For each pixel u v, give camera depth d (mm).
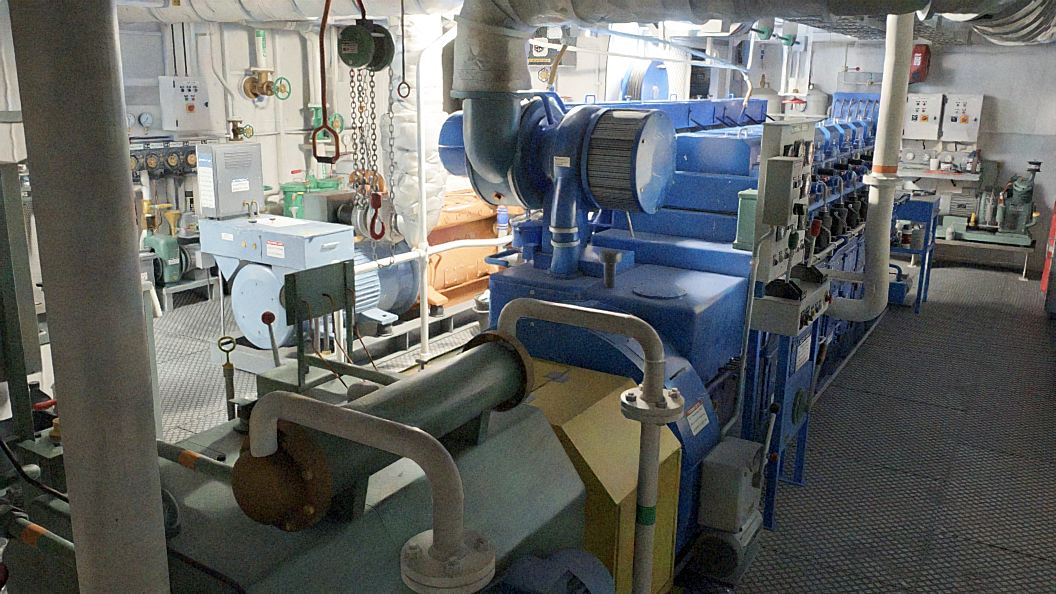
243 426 2123
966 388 4857
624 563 2487
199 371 4897
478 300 5550
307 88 7827
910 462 3885
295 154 7855
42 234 814
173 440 3969
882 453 3975
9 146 3312
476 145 3387
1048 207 7896
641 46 6888
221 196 4762
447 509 1305
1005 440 4148
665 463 2667
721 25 4849
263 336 4768
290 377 2494
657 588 2773
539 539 2094
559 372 2847
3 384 3422
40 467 2033
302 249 4430
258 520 1541
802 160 2915
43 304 3056
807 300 3132
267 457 1519
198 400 4462
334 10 4752
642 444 2034
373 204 3011
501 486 2059
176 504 1620
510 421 2216
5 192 1755
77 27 772
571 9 3044
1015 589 2914
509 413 2269
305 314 2420
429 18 4844
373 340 5036
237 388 4643
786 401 3204
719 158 3843
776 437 3186
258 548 1599
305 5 4797
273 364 4724
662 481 2667
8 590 1903
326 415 1409
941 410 4519
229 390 2487
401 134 4921
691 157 3911
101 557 890
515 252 3866
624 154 3221
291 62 7622
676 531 2904
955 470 3812
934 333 5934
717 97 8576
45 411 3367
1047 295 6307
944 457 3945
